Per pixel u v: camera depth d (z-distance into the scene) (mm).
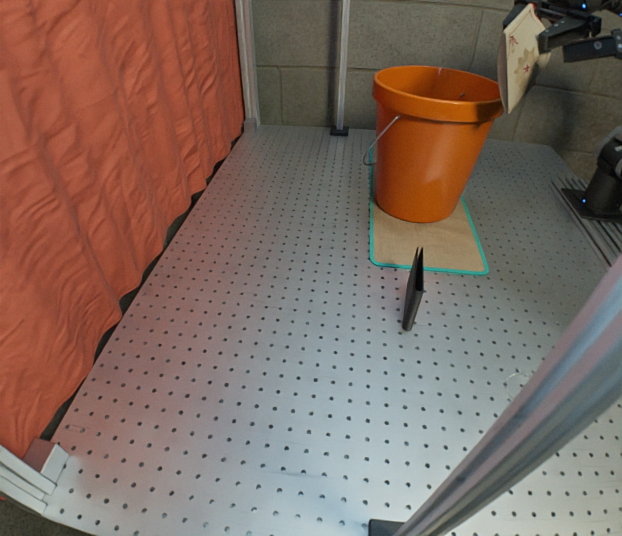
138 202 638
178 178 793
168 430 464
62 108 435
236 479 420
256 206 861
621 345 90
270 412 484
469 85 750
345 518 387
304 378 522
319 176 968
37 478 372
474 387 506
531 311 610
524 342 562
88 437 453
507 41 457
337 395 502
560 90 1069
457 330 583
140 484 412
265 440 456
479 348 556
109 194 569
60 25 410
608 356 94
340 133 1162
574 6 467
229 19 997
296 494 407
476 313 609
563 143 1177
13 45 349
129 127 601
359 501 401
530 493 399
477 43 1026
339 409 486
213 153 1006
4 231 372
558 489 395
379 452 443
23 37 356
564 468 414
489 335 574
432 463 430
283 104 1247
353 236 771
